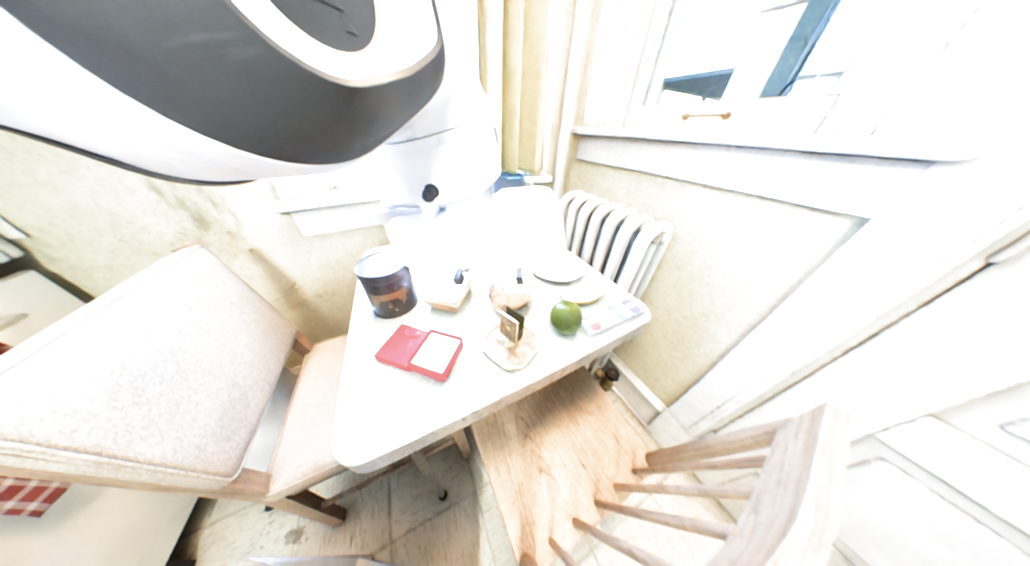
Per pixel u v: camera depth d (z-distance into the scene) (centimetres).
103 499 47.0
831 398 44.5
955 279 30.3
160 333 34.0
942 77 27.3
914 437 36.3
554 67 74.7
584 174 94.9
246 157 5.8
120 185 47.3
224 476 36.0
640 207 75.1
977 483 31.9
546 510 43.1
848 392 42.2
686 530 24.0
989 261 27.8
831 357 43.1
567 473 48.2
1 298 40.9
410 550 63.7
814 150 37.0
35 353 23.0
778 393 53.0
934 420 34.3
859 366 40.3
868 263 35.9
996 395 30.0
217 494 36.2
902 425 37.2
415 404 34.2
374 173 77.5
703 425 69.5
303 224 67.0
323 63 5.2
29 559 36.9
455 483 77.4
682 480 78.2
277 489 43.1
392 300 47.1
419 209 21.1
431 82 8.9
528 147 79.0
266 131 5.4
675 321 72.9
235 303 49.1
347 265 81.7
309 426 51.9
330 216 69.3
